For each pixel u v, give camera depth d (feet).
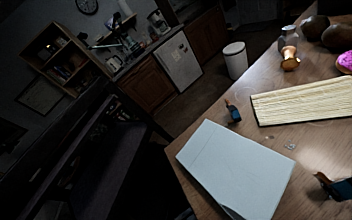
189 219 1.288
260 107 0.948
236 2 6.906
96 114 1.371
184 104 5.370
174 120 5.010
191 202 0.781
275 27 5.337
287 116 0.768
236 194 0.571
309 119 0.670
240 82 1.318
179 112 5.186
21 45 3.666
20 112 4.486
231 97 1.252
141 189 2.880
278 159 0.562
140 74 4.719
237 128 0.980
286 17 4.489
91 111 1.704
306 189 0.504
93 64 5.145
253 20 6.917
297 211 0.473
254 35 5.961
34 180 1.139
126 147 2.087
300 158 0.599
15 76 3.935
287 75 1.006
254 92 1.115
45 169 1.157
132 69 4.487
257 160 0.621
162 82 5.338
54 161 1.145
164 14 5.378
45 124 5.202
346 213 0.381
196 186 0.843
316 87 0.760
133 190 2.983
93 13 4.297
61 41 3.696
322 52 0.924
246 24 7.531
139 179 3.145
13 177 0.714
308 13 1.400
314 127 0.647
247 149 0.694
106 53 5.257
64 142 1.460
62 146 1.378
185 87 5.899
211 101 4.532
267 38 5.113
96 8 4.210
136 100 5.132
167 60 4.868
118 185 1.550
